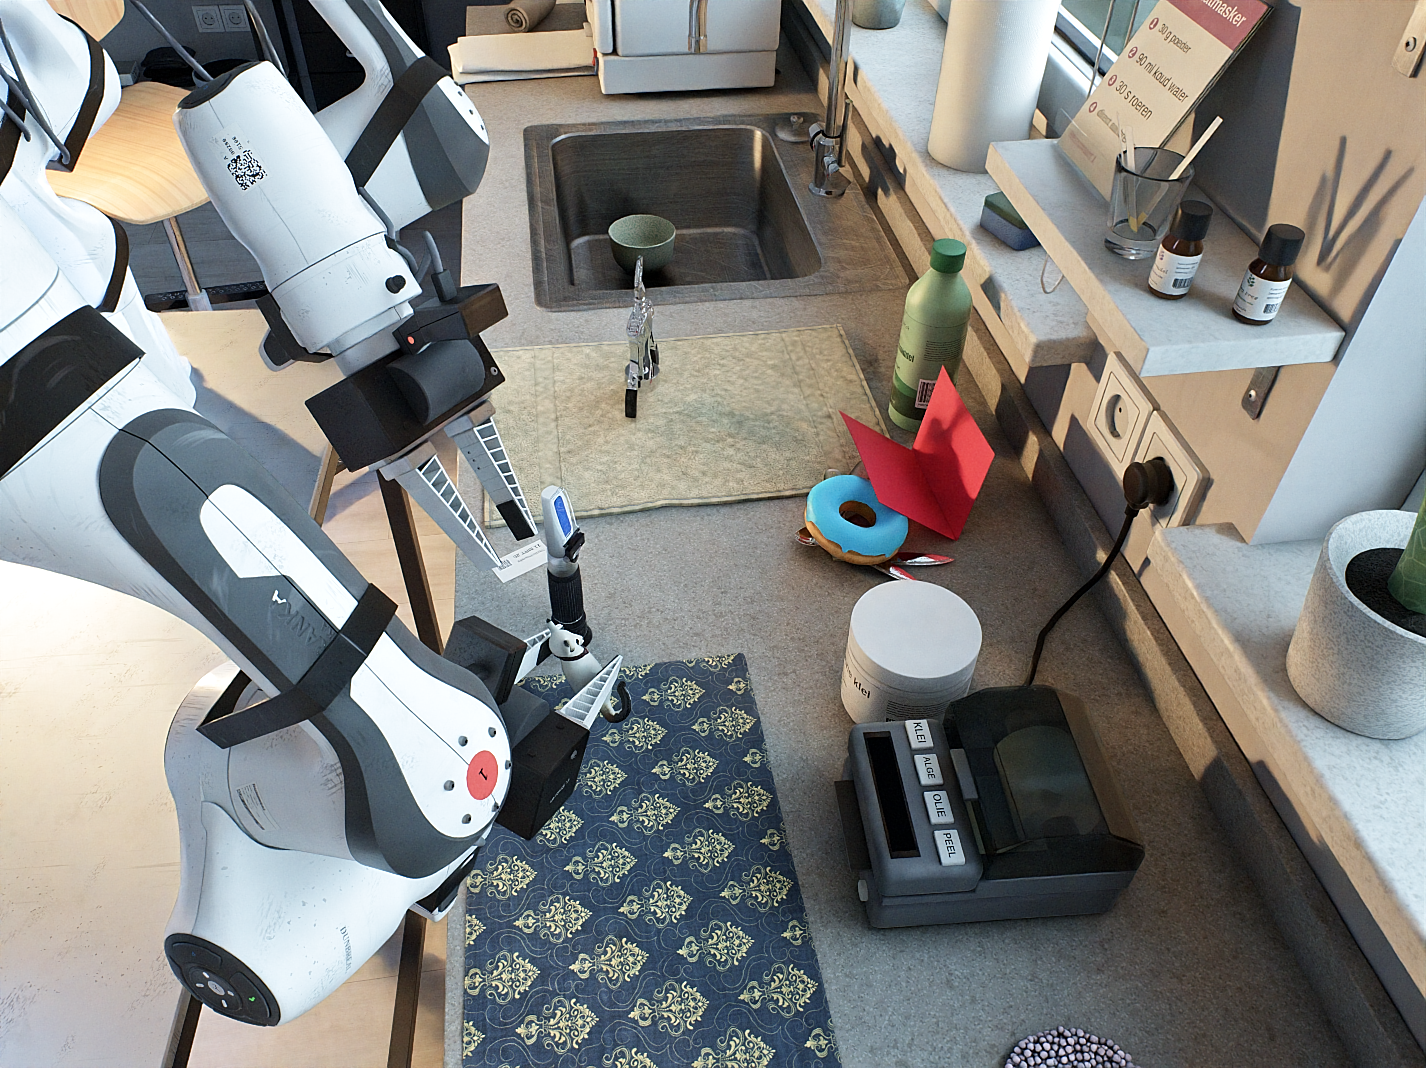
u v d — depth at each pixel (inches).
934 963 29.71
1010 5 43.56
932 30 61.00
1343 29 26.09
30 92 36.82
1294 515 30.93
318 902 21.81
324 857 22.46
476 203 60.41
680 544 41.26
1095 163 32.07
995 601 39.42
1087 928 30.51
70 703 36.58
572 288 54.07
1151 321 27.01
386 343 29.01
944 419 42.55
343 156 30.23
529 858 31.70
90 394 16.10
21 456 15.53
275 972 20.80
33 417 15.58
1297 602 29.93
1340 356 27.15
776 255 66.36
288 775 20.09
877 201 61.24
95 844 32.86
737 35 68.74
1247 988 29.38
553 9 82.64
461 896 30.88
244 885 21.10
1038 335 39.19
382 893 22.97
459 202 134.46
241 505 17.25
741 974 29.34
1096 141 32.28
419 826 19.58
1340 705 26.40
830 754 34.53
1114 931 30.46
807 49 73.69
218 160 27.13
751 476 43.90
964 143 47.72
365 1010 63.51
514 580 39.77
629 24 67.30
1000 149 33.91
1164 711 35.59
